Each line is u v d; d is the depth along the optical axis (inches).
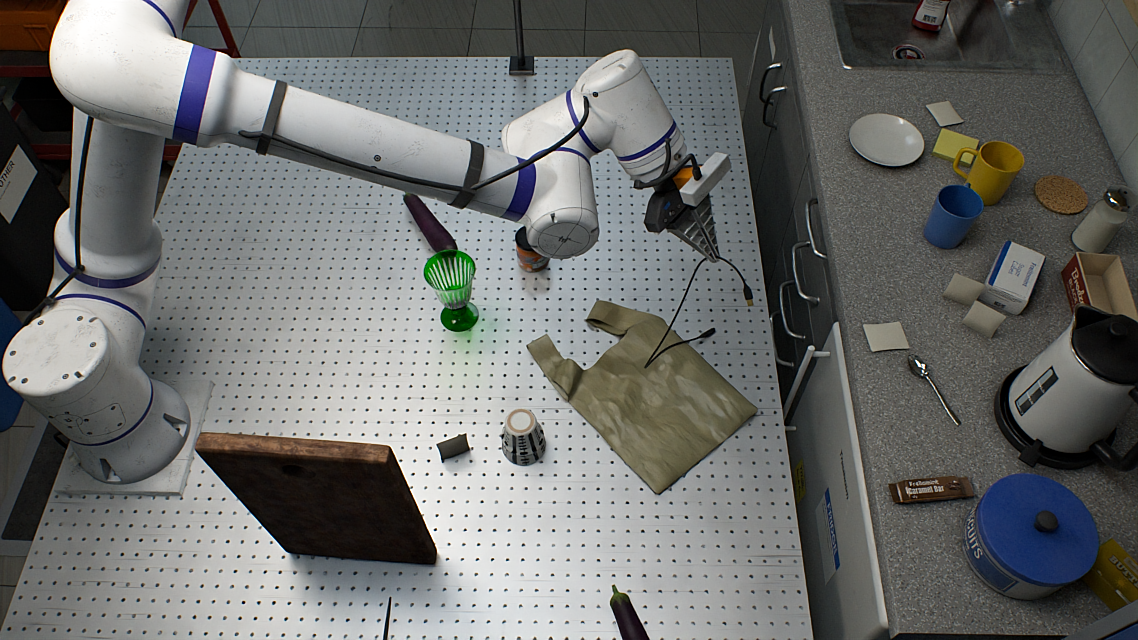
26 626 52.12
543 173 44.33
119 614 52.69
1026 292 55.94
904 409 53.06
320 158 39.73
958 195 59.53
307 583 53.68
